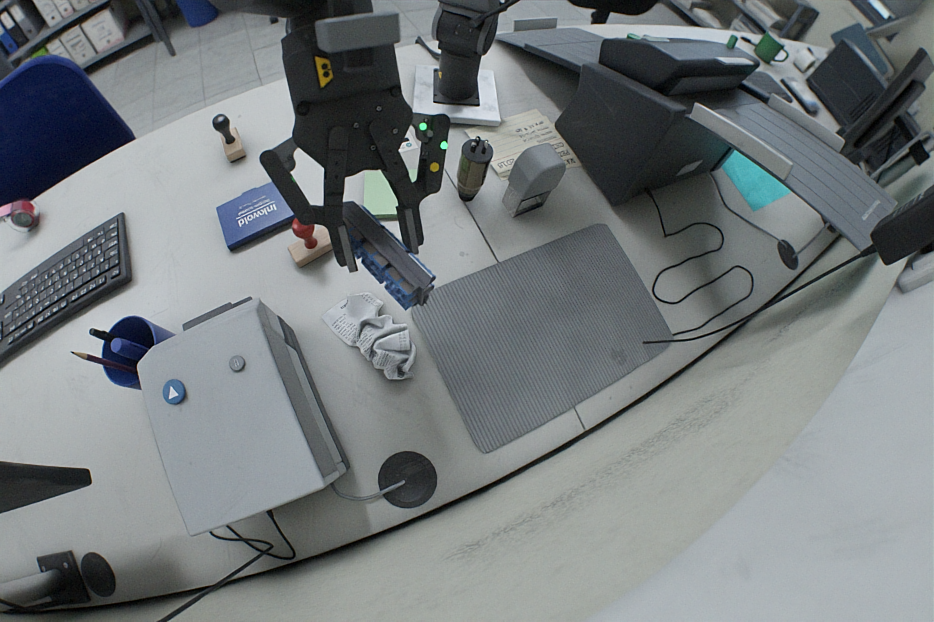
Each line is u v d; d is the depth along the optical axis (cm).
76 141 56.9
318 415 35.9
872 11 88.1
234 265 47.4
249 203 48.9
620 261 50.2
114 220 47.2
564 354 45.3
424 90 57.5
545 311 47.1
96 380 40.7
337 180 23.7
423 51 64.2
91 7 127.6
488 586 18.5
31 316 40.5
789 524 7.6
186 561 34.3
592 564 15.8
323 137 22.7
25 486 17.6
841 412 10.5
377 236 27.6
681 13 224.9
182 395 27.0
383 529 37.8
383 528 37.8
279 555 35.9
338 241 26.5
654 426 32.7
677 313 48.4
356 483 39.4
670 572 9.6
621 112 42.8
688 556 9.8
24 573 28.8
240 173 52.5
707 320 48.3
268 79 160.4
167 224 49.1
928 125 88.0
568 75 64.5
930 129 87.6
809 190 27.1
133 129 148.7
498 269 48.7
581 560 16.8
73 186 51.2
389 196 50.8
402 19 182.2
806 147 32.7
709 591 7.5
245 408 27.4
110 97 158.1
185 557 34.5
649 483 21.6
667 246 52.1
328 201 24.5
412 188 26.1
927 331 8.5
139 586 32.1
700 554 9.5
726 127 32.1
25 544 30.6
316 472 26.2
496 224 51.4
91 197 50.4
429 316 46.1
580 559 16.9
